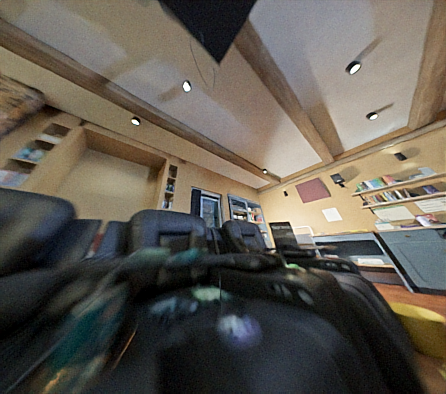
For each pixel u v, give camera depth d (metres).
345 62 1.269
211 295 0.584
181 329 0.372
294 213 2.947
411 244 1.482
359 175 2.272
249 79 1.367
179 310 0.456
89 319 0.176
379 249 1.856
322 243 2.375
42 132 1.395
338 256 2.164
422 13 1.010
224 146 2.271
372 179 2.020
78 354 0.159
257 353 0.264
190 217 1.034
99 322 0.179
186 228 0.957
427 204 1.675
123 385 0.139
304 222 2.737
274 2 0.938
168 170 2.200
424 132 1.825
